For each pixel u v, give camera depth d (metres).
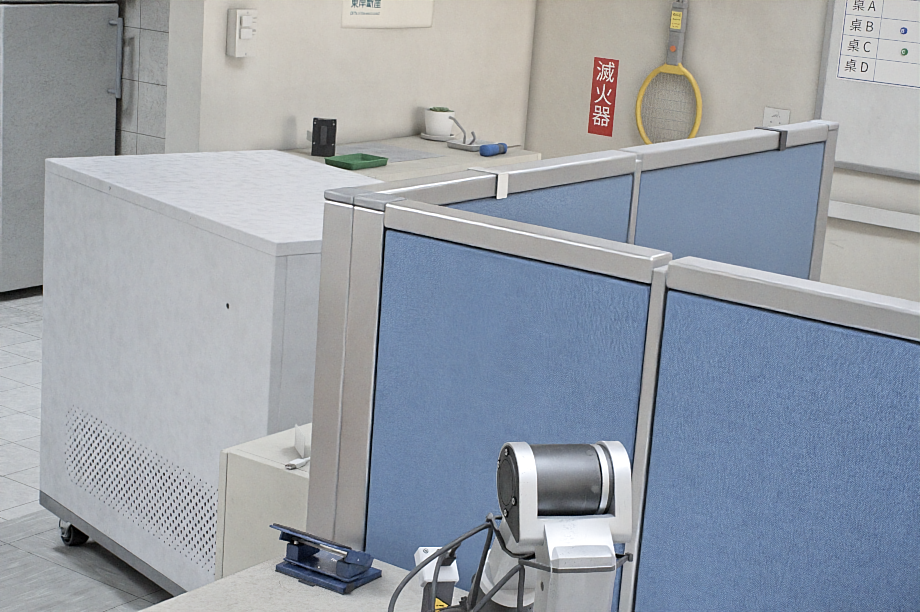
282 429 3.330
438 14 5.114
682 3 5.176
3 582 3.917
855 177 4.973
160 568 3.694
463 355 2.152
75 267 3.878
